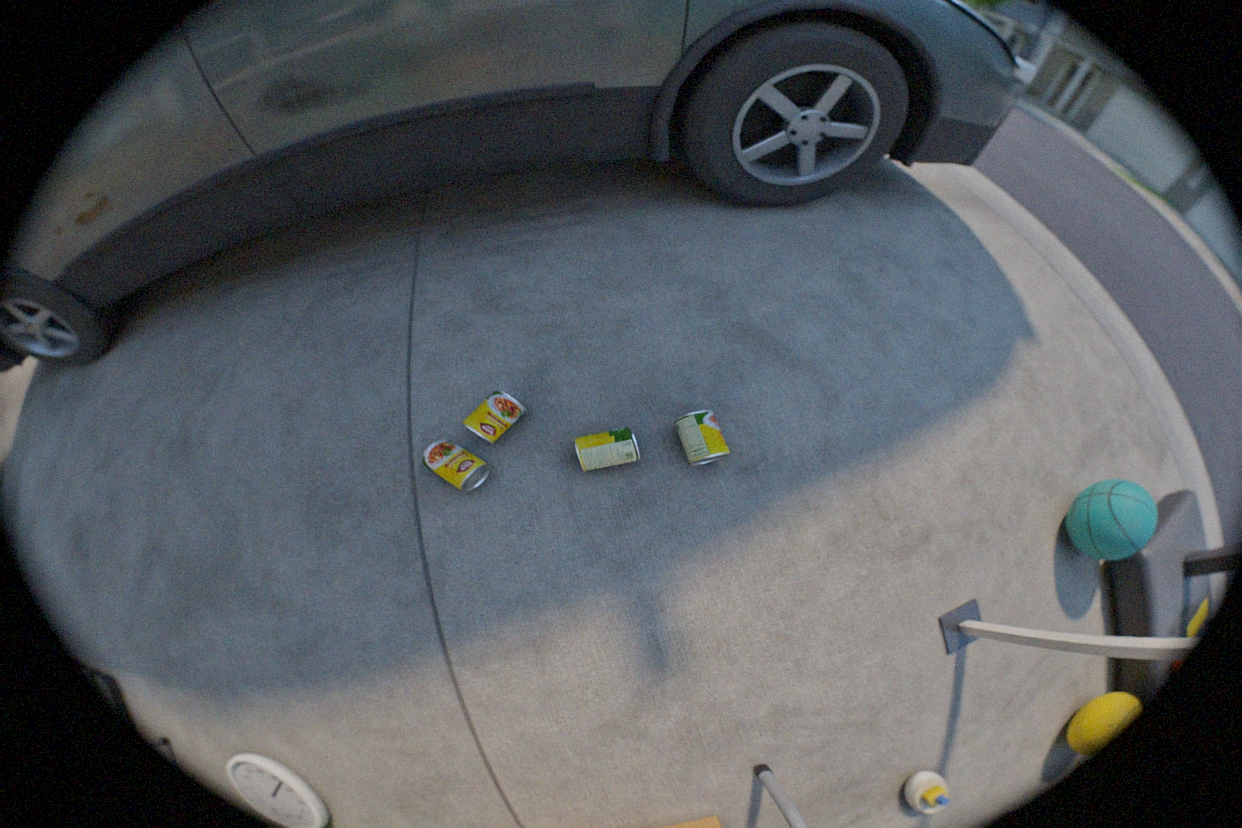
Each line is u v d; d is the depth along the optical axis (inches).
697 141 32.69
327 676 19.62
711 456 26.86
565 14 17.63
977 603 22.61
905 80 28.06
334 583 23.46
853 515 26.97
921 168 56.03
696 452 26.80
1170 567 16.13
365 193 30.27
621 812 15.38
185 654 17.74
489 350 33.49
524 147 30.14
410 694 19.78
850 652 21.84
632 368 32.81
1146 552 17.94
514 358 33.12
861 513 27.03
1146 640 7.21
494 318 35.20
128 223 19.21
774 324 35.42
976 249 44.05
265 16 9.80
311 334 34.39
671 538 26.27
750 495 27.80
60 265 16.96
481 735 18.59
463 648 21.96
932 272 40.52
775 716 19.65
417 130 25.11
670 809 15.54
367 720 18.15
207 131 16.42
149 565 21.39
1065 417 31.16
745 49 22.80
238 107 16.01
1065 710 15.27
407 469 28.17
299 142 21.66
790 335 34.85
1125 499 18.85
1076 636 12.02
